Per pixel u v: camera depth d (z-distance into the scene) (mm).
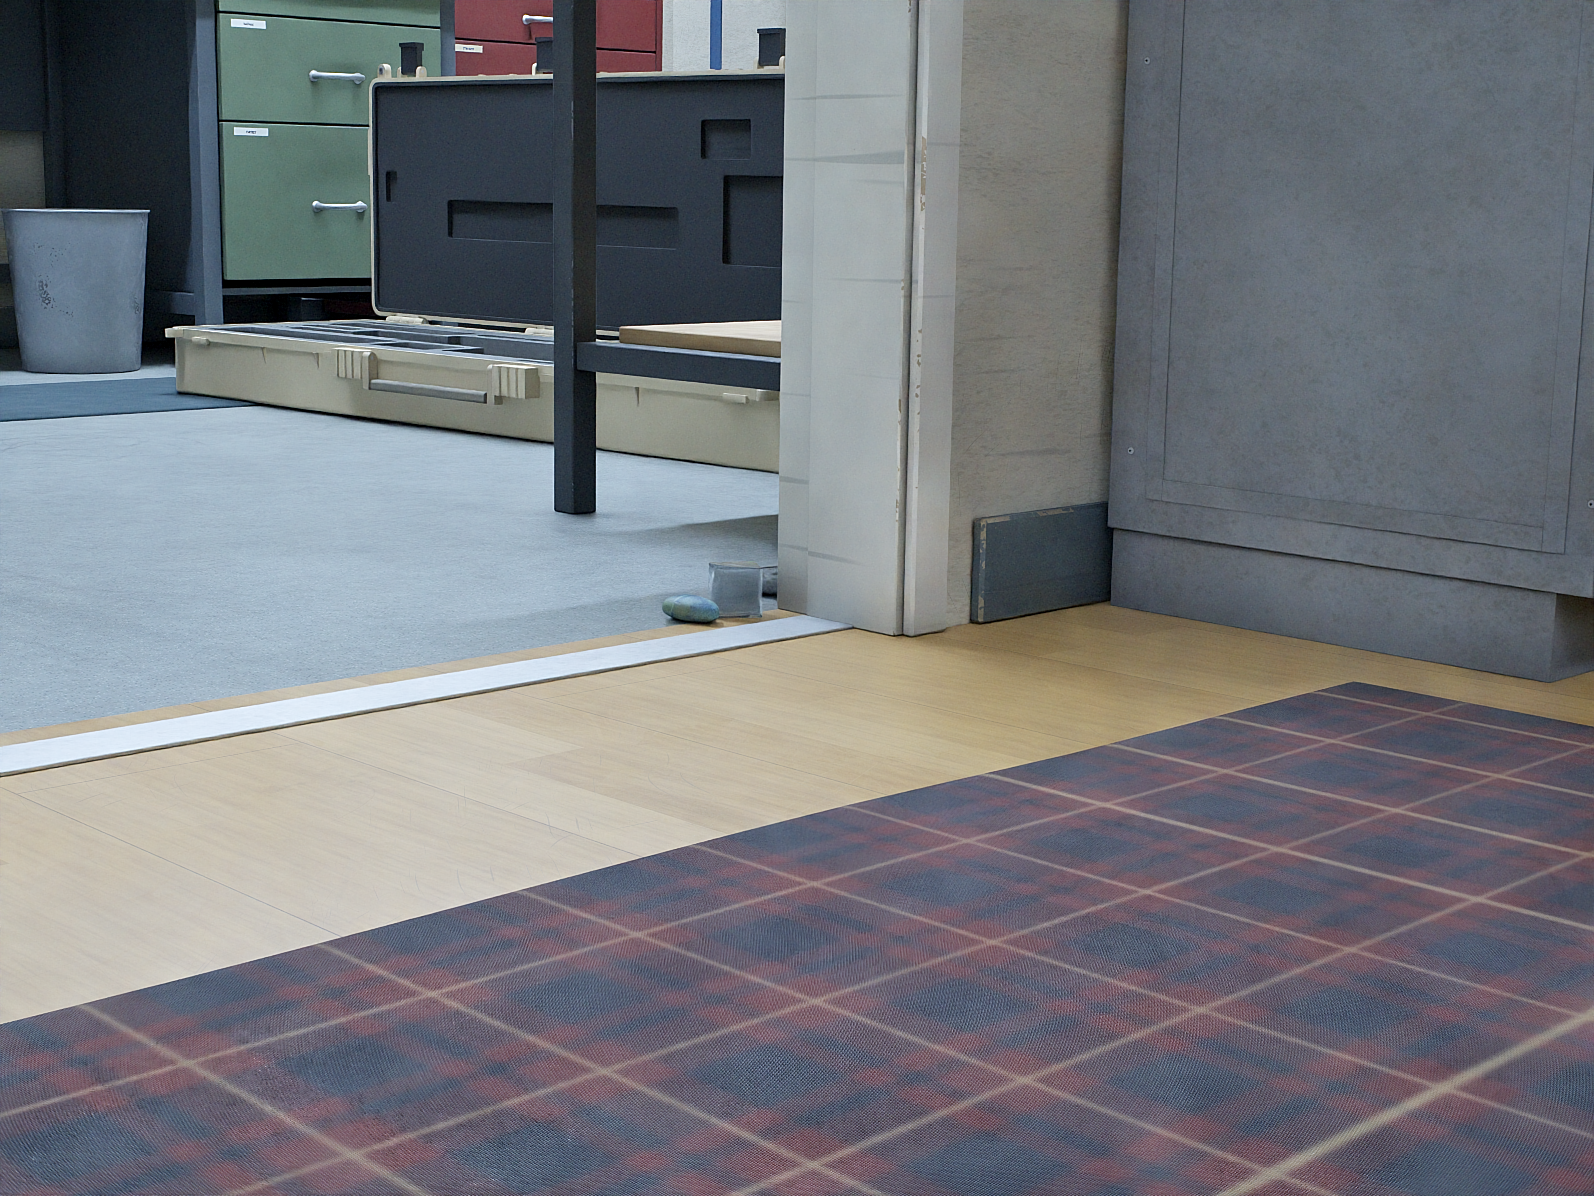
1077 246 1948
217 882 1177
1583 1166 845
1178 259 1911
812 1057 938
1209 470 1913
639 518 2490
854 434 1858
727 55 5782
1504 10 1677
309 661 1721
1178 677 1716
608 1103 888
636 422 3059
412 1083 904
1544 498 1698
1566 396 1675
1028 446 1939
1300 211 1821
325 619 1887
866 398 1844
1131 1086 913
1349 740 1502
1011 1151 850
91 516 2437
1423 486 1769
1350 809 1333
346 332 3800
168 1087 896
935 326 1817
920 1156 844
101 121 4585
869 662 1751
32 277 4143
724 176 3480
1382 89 1756
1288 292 1837
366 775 1394
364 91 4490
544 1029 964
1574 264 1659
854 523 1870
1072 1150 851
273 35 4333
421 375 3353
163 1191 804
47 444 3085
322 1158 833
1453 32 1708
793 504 1937
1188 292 1908
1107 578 2019
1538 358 1689
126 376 4159
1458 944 1094
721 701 1610
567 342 2479
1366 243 1781
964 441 1881
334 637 1813
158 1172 819
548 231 3775
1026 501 1947
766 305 3453
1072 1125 874
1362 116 1771
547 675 1672
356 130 4489
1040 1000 1009
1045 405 1947
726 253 3508
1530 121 1672
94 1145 841
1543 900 1165
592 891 1154
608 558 2219
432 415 3347
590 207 2465
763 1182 820
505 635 1833
